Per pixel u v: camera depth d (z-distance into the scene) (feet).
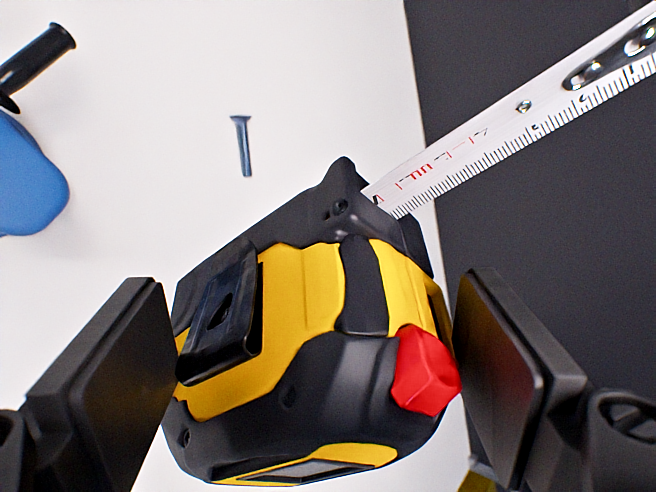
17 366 1.055
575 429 0.208
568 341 2.346
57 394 0.200
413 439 0.283
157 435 1.347
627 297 2.043
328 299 0.285
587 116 1.838
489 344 0.271
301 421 0.257
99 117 1.150
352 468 0.332
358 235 0.316
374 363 0.260
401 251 0.342
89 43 1.118
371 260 0.305
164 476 1.376
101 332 0.245
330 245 0.309
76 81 1.103
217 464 0.315
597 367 2.297
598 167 1.893
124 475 0.251
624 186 1.857
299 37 1.660
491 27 1.941
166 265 1.325
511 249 2.341
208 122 1.395
